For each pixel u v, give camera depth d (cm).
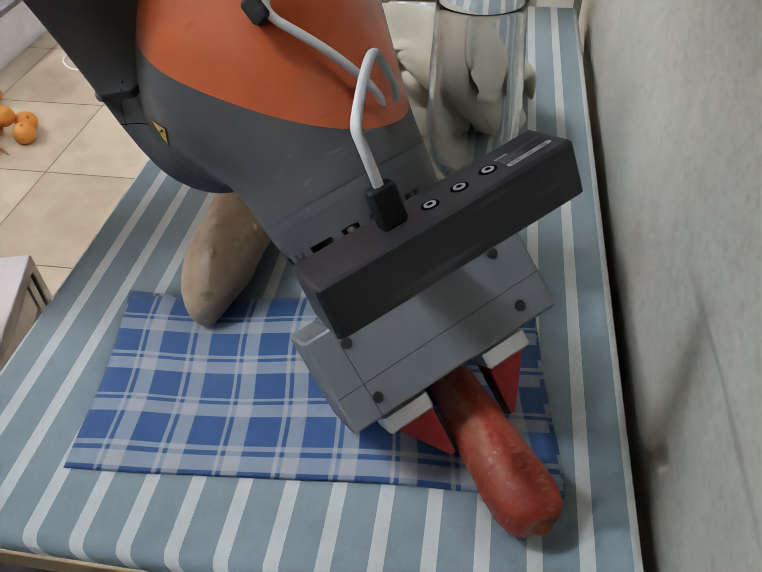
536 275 38.8
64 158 214.6
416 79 64.0
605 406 44.5
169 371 47.3
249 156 34.2
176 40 32.5
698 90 40.7
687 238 40.2
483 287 38.0
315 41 31.3
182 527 39.3
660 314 44.3
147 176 64.4
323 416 44.3
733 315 32.3
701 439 35.0
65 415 45.2
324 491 40.7
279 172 34.0
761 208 30.2
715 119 37.2
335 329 26.4
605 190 67.0
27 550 39.5
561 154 28.0
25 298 80.1
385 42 35.6
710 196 36.9
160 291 53.3
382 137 34.4
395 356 36.7
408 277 26.9
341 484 41.0
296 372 47.0
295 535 38.8
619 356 54.7
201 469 41.9
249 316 50.8
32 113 223.9
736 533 29.7
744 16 34.3
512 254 38.4
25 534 39.4
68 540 39.0
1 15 254.3
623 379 52.7
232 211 51.5
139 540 38.9
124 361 48.0
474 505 39.8
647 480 43.8
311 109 32.8
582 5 96.8
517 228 28.3
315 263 27.2
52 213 194.6
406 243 26.3
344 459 42.1
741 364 30.8
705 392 35.0
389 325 36.6
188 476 41.7
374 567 37.4
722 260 34.3
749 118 32.5
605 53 74.2
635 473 46.8
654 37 52.7
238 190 37.0
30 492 41.2
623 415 44.2
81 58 38.2
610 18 73.0
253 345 48.8
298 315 50.7
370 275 26.1
